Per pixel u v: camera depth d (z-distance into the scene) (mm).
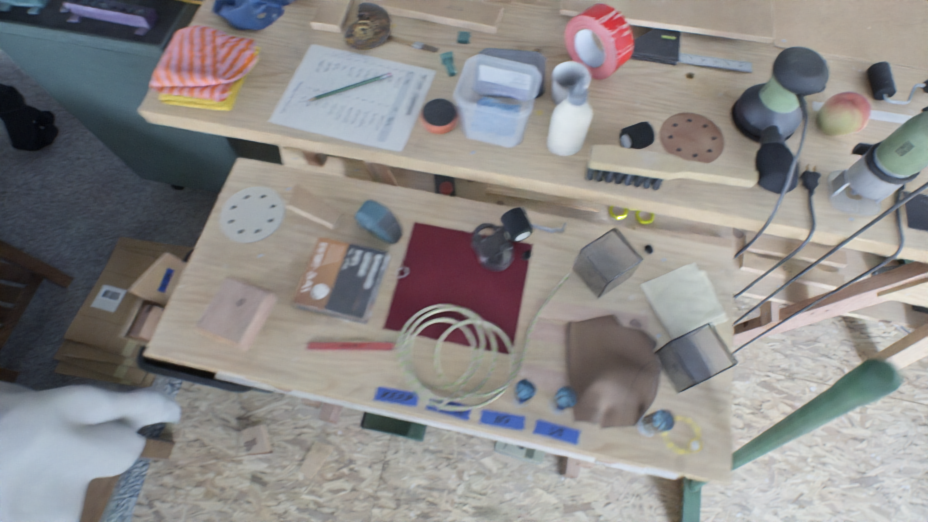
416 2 1127
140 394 1224
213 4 1155
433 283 946
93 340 1697
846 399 401
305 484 1548
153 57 1195
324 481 1551
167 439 1602
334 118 1024
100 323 1721
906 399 1637
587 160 981
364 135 1006
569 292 938
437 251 972
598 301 931
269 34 1117
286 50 1098
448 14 1112
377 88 1054
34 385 1672
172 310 929
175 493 1541
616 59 972
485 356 892
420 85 1057
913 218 924
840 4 1137
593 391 842
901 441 1586
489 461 1571
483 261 943
